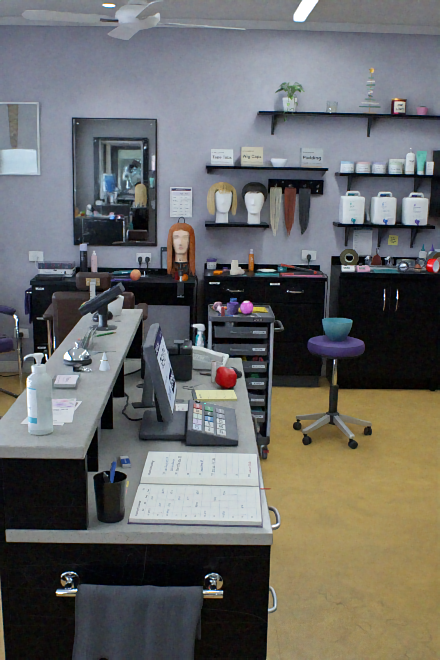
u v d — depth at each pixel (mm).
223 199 5785
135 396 2732
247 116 5915
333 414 4876
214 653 1799
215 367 2908
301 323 5863
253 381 4450
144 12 3809
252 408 4589
